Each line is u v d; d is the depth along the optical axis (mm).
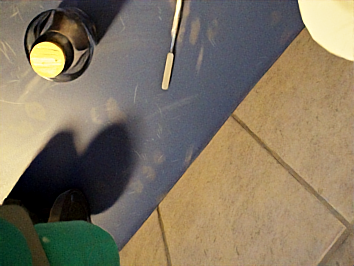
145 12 241
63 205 220
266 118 417
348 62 372
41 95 231
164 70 260
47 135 240
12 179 240
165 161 284
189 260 358
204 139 294
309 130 348
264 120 417
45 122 237
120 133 261
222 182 400
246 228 326
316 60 419
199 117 286
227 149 437
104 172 266
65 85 235
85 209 260
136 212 287
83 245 58
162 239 420
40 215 236
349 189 272
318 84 385
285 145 360
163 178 289
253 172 370
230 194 375
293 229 286
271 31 290
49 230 55
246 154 400
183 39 259
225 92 290
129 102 256
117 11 233
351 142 300
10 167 237
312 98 377
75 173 257
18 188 243
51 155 245
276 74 467
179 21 253
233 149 427
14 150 235
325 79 382
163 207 466
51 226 57
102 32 233
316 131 340
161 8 245
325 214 274
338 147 307
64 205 222
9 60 218
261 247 299
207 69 276
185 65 267
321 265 252
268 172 352
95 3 226
